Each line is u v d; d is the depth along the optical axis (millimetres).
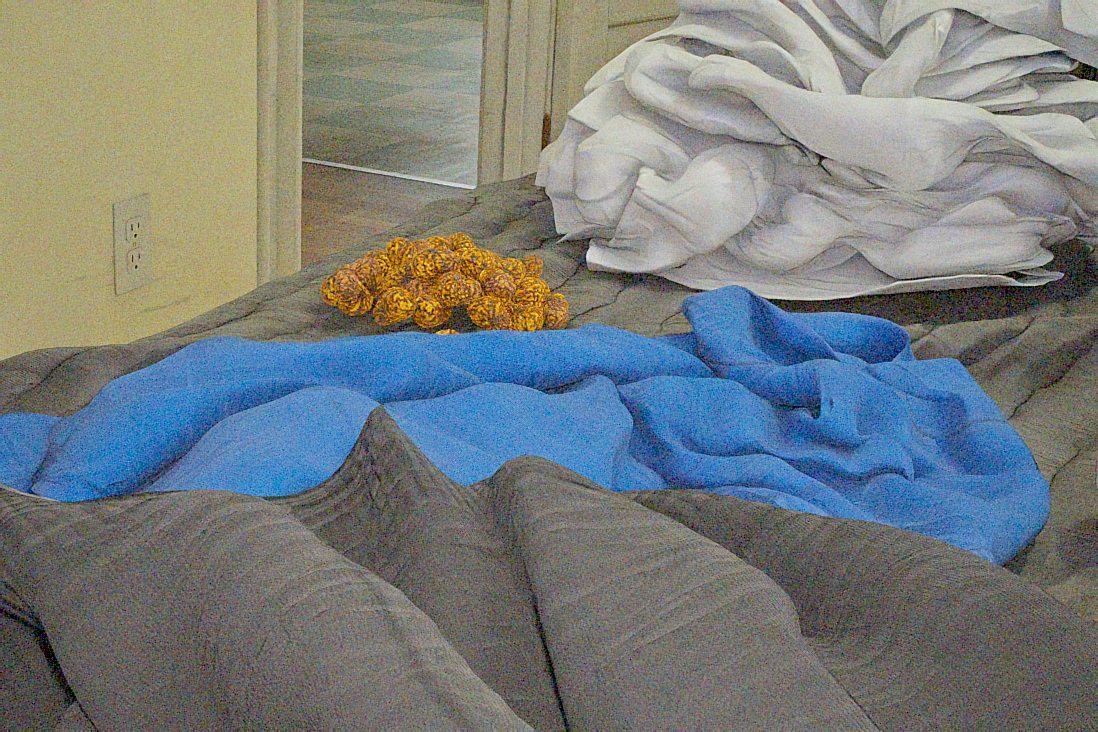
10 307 1990
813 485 807
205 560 372
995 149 1182
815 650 431
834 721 346
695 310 937
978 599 409
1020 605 405
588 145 1236
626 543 405
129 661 367
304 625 345
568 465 764
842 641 439
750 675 355
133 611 372
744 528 470
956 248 1161
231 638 357
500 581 415
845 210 1206
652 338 949
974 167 1194
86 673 363
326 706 335
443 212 1360
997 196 1178
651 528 413
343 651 338
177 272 2266
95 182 2084
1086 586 769
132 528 388
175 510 390
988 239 1161
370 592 352
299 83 2420
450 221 1324
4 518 399
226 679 358
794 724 345
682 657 364
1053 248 1362
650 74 1258
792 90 1152
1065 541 842
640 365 870
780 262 1198
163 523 386
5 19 1897
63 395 897
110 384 759
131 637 370
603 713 361
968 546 750
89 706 360
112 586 376
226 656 358
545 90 3183
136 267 2175
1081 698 380
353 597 349
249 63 2326
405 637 341
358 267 1090
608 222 1243
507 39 3185
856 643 433
